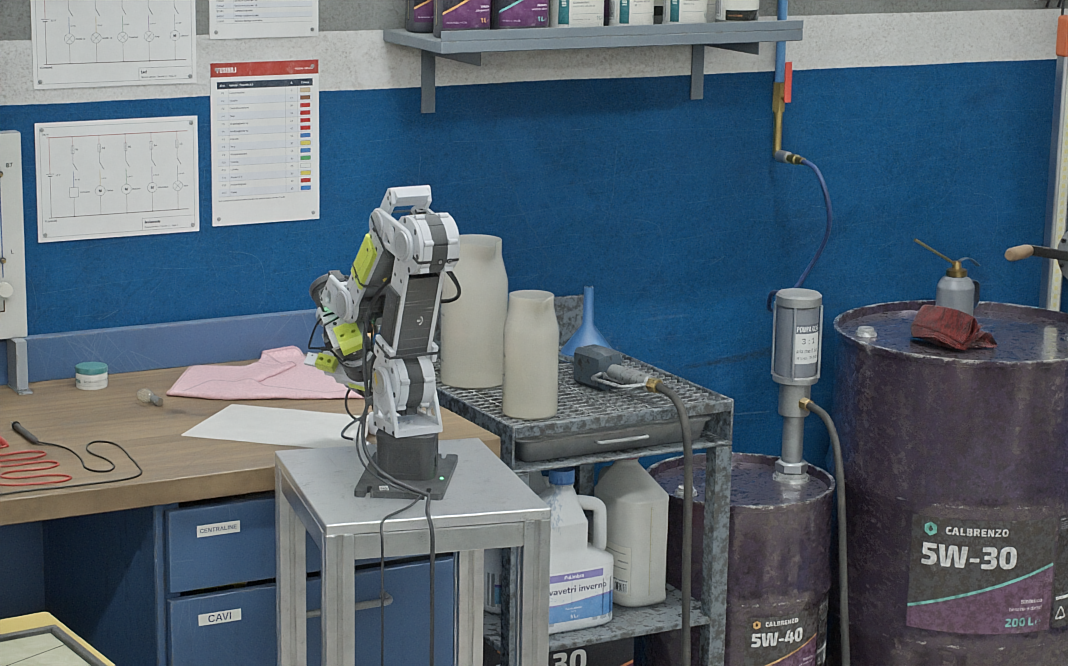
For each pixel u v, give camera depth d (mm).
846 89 4776
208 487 3499
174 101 4078
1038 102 5031
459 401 4099
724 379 4780
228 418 3810
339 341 3433
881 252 4909
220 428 3748
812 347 4552
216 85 4107
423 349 3319
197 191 4132
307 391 3989
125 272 4101
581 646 4360
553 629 4108
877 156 4850
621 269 4602
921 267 4970
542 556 3243
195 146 4112
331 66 4209
